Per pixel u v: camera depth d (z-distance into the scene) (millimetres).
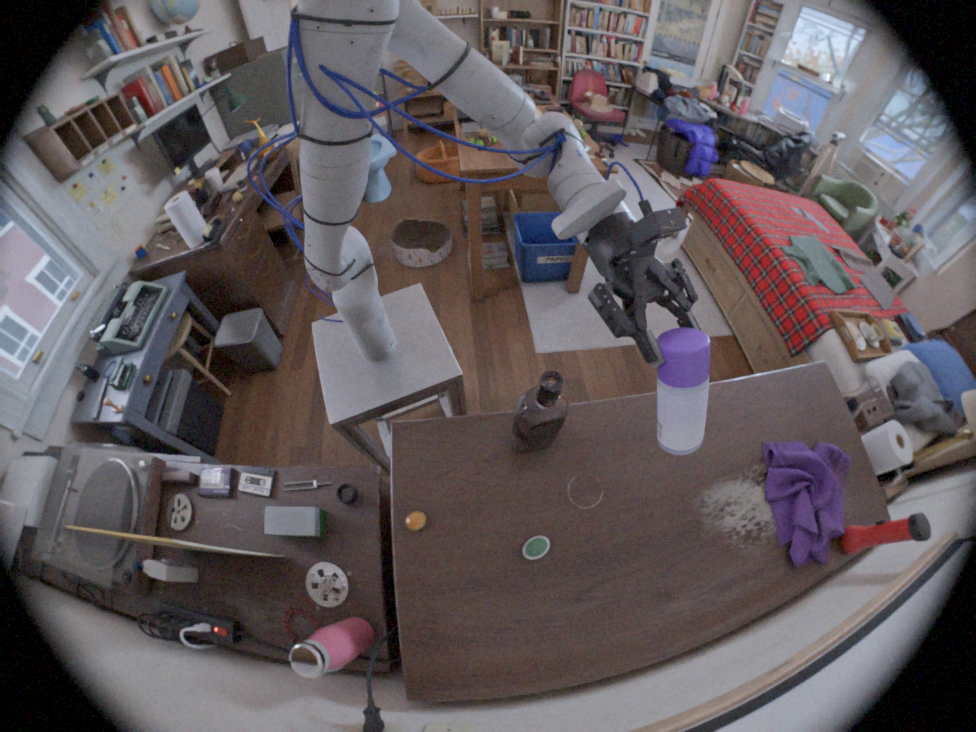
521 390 1571
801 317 1177
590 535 473
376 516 618
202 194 1280
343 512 619
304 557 561
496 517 495
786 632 292
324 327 836
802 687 158
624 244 337
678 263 362
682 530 463
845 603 272
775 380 609
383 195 2459
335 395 730
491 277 1964
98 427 853
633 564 442
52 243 684
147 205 1196
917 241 1491
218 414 1443
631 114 3374
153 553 509
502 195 2251
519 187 1301
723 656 315
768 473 481
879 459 487
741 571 408
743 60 2424
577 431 569
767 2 1740
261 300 1525
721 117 2741
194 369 1643
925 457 594
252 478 637
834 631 206
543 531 480
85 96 651
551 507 501
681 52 2575
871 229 1963
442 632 395
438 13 2295
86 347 869
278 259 1705
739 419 565
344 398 726
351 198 391
